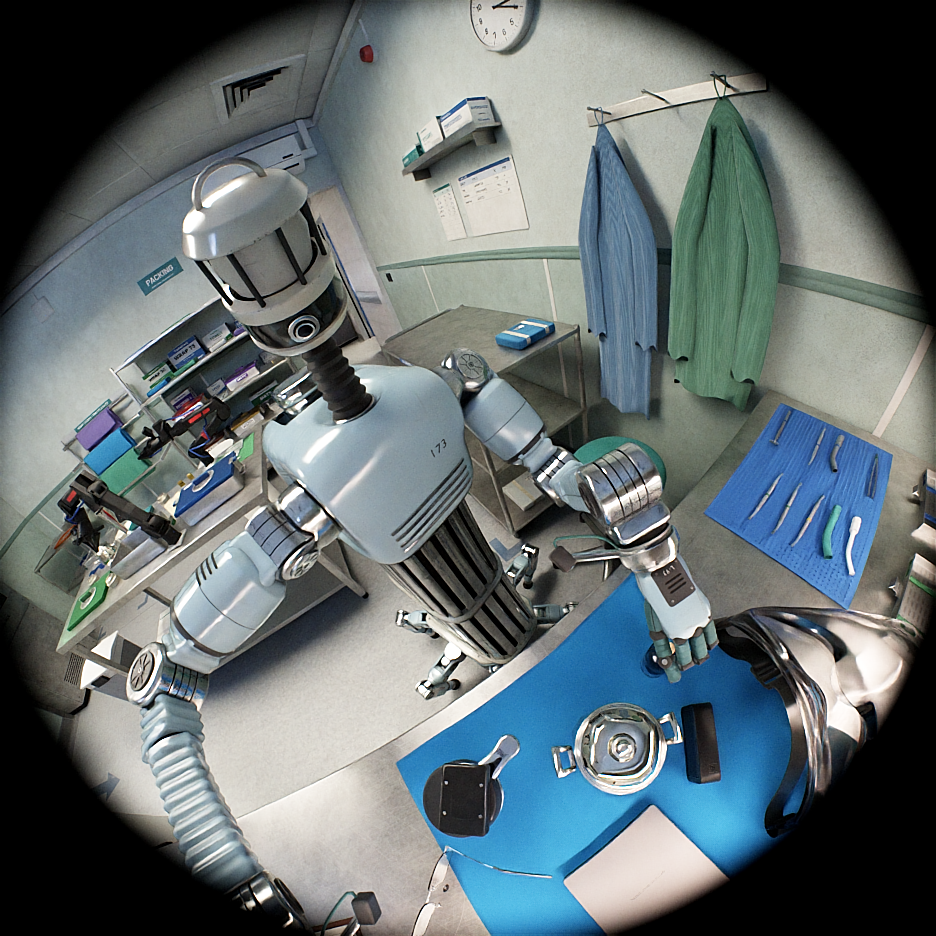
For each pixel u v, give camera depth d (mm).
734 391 750
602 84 524
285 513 415
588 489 292
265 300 285
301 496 421
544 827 267
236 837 163
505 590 896
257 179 210
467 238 1471
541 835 260
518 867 236
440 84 872
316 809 329
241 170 1668
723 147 409
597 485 282
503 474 1811
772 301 523
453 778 278
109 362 1877
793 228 430
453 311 1708
